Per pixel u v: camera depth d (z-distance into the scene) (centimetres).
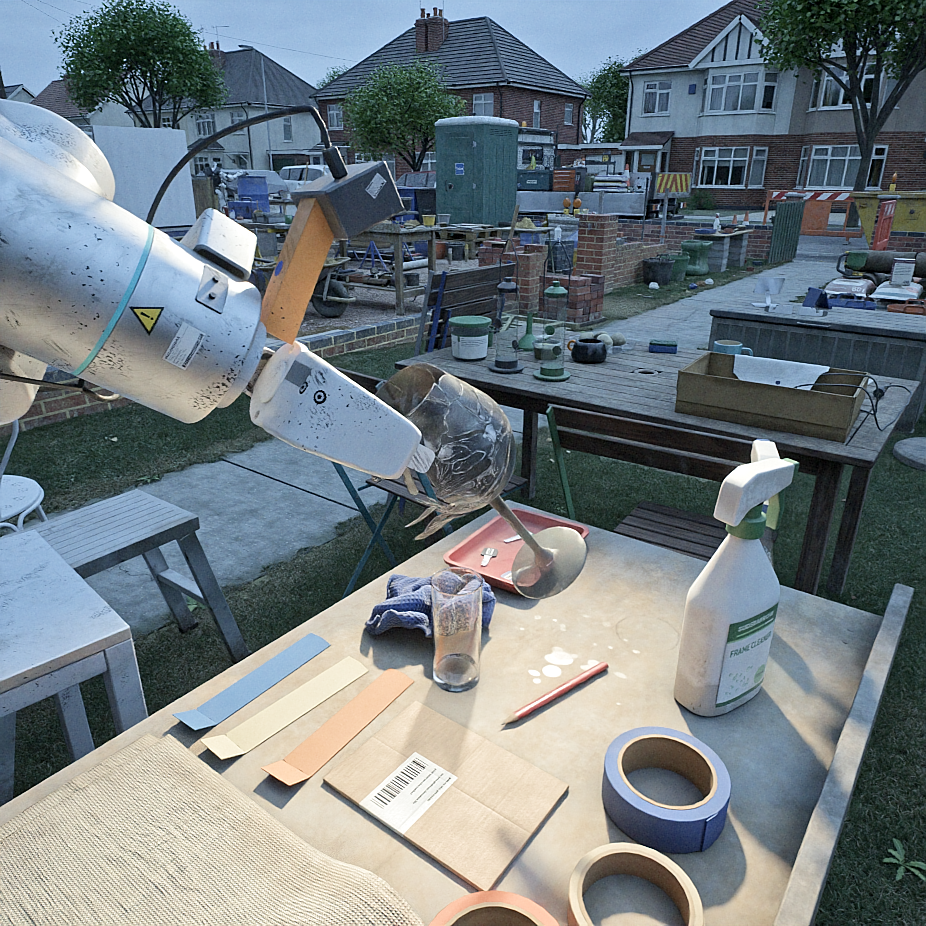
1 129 45.1
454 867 55.0
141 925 50.5
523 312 702.4
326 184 45.0
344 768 64.1
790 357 406.3
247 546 266.6
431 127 2518.0
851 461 156.3
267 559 257.7
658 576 95.7
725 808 57.2
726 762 65.5
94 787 61.6
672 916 51.9
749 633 68.2
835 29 1567.6
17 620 79.2
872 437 167.1
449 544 103.7
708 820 55.5
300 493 310.9
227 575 247.4
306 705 72.1
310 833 58.3
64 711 106.6
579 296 635.6
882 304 638.1
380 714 71.1
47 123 47.8
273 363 49.5
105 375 39.7
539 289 659.9
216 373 41.1
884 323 383.1
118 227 37.8
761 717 70.9
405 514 292.8
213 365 40.9
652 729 64.4
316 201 44.7
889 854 146.1
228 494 309.6
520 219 1430.7
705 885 54.2
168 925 50.5
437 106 2471.0
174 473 330.9
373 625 82.4
